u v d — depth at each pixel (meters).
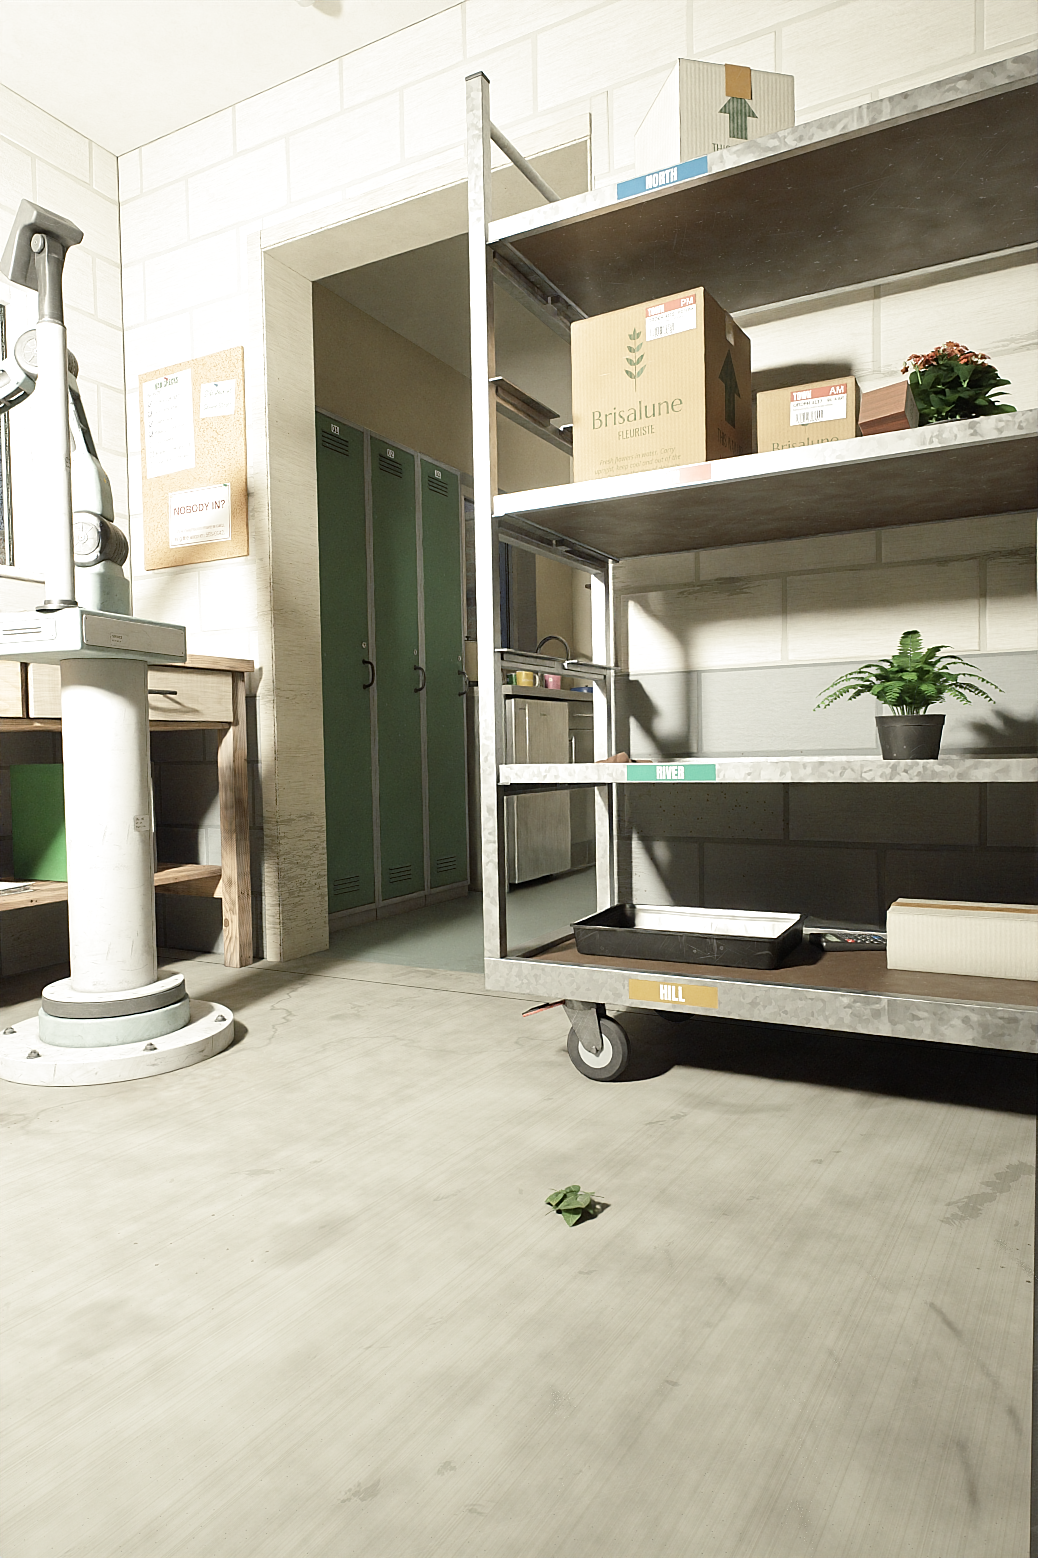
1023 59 1.381
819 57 2.101
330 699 3.354
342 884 3.409
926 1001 1.484
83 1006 1.940
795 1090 1.749
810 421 1.814
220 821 2.852
